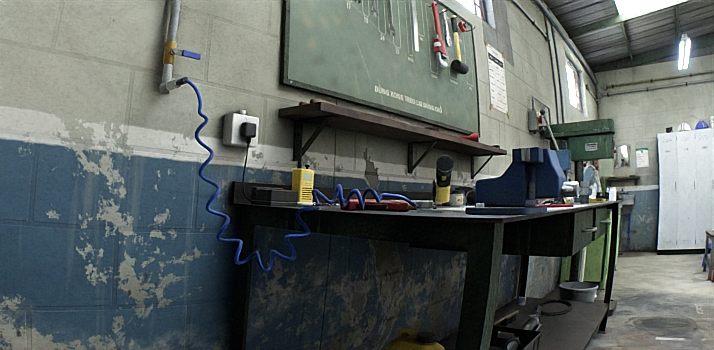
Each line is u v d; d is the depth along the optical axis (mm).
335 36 1432
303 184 1125
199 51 1127
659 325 1599
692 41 4024
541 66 3112
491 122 2215
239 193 1125
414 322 1598
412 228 705
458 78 1968
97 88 956
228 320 1085
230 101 1168
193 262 1048
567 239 993
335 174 1377
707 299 1721
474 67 2113
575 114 3933
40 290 821
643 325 1685
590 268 2889
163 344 967
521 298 2118
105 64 973
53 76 898
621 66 5049
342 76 1427
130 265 951
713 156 3349
